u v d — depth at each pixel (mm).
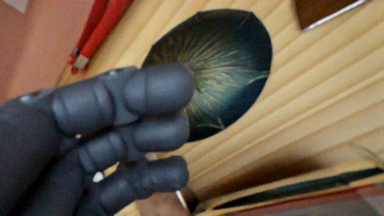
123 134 65
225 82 122
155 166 69
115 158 66
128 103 50
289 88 111
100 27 216
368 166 60
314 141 103
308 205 62
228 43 123
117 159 67
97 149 63
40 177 51
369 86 93
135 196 73
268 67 116
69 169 56
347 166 65
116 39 225
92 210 65
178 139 59
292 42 112
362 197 55
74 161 61
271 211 69
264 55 116
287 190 71
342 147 97
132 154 69
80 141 65
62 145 51
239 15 127
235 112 125
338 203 57
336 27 101
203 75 129
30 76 313
